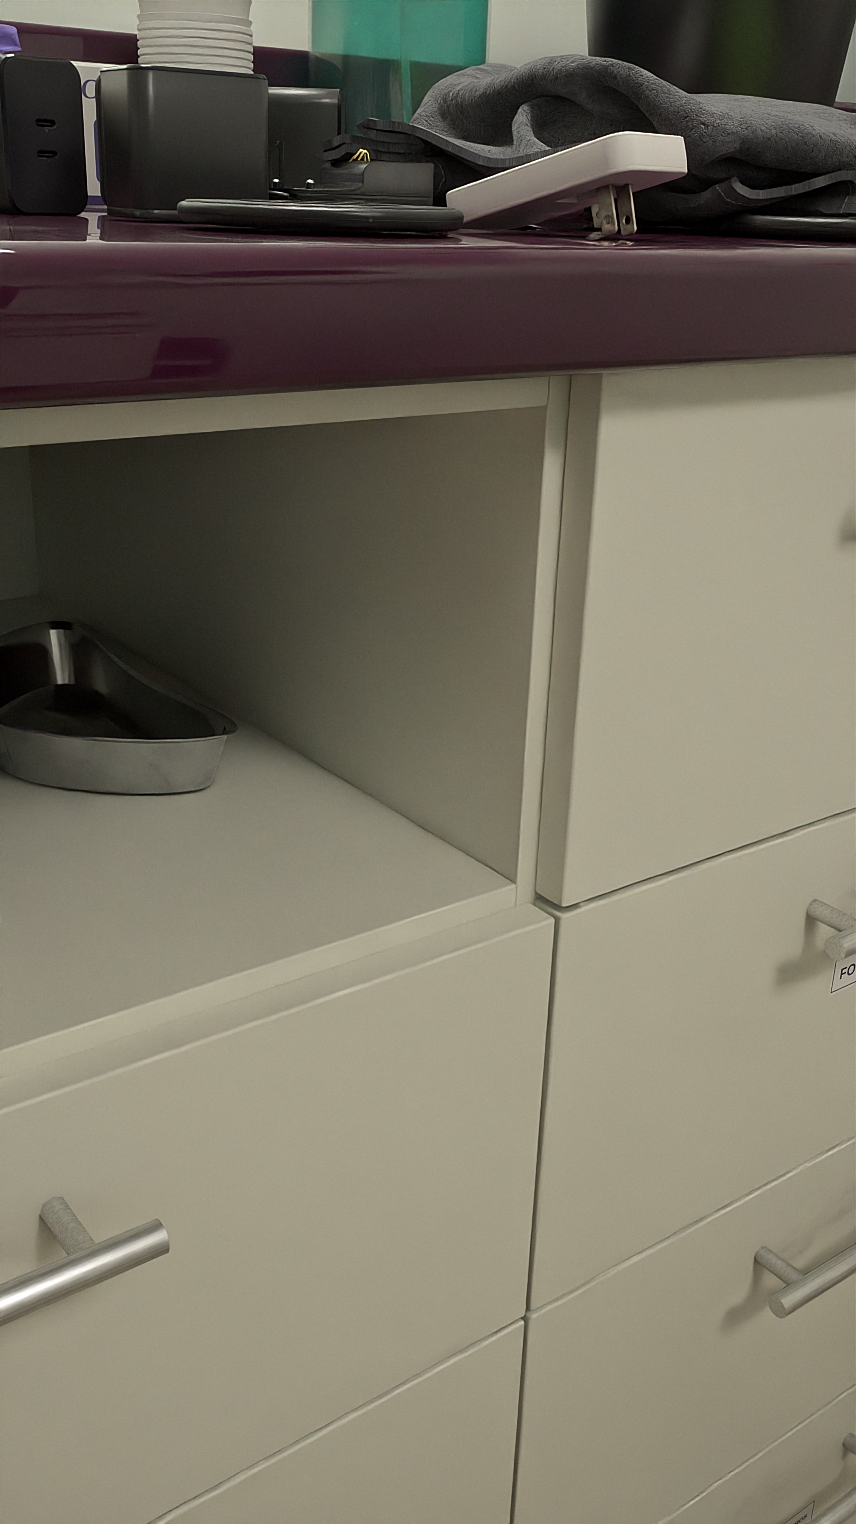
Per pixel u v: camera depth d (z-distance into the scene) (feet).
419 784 2.044
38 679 2.529
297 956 1.705
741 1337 2.568
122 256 1.163
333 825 2.055
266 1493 1.907
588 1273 2.201
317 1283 1.830
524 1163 2.011
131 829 2.021
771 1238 2.515
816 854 2.201
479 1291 2.046
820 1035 2.387
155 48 2.735
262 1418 1.852
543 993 1.913
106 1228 1.588
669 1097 2.177
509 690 1.827
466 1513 2.215
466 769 1.941
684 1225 2.325
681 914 2.041
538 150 2.009
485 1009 1.852
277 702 2.344
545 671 1.799
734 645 1.914
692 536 1.793
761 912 2.162
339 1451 1.972
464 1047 1.852
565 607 1.752
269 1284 1.777
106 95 1.769
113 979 1.639
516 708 1.823
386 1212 1.866
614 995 2.009
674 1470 2.579
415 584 1.951
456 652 1.905
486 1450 2.191
